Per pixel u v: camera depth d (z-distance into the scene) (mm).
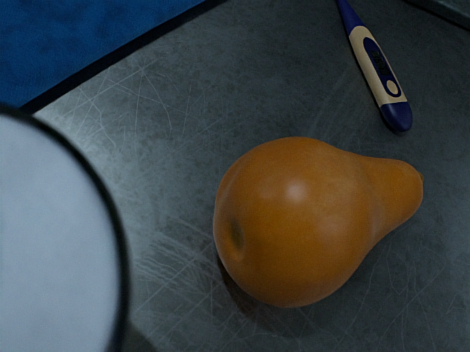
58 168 77
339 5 301
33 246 67
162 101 241
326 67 279
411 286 229
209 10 277
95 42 232
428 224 248
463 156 276
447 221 252
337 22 300
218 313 201
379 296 222
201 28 269
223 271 210
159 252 207
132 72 245
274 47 276
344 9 297
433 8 327
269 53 273
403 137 270
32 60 214
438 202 256
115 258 74
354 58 289
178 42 261
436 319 224
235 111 249
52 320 63
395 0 328
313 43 285
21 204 72
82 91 233
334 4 307
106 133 226
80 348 65
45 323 63
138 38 255
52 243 68
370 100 276
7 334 60
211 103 248
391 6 323
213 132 240
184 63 255
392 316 219
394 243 237
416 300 226
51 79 219
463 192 264
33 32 218
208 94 250
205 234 216
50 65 219
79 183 76
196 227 216
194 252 211
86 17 231
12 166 72
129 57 248
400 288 227
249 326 202
